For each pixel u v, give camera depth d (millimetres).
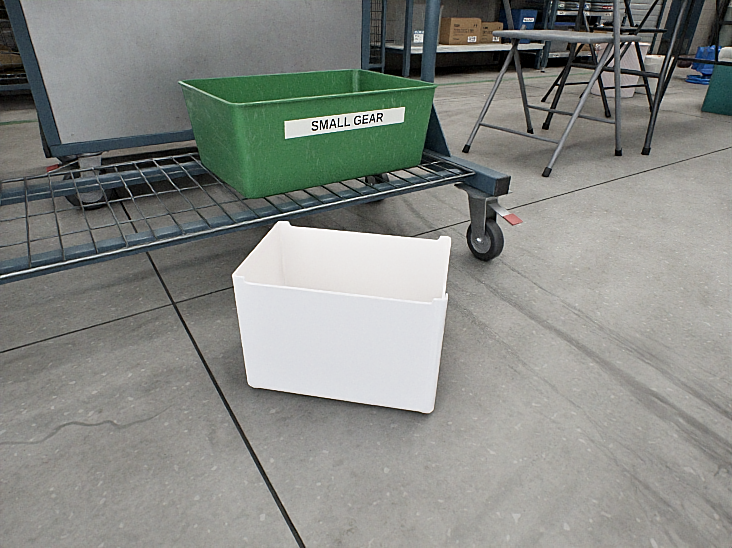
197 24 1211
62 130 1147
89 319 860
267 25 1307
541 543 515
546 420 671
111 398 690
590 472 596
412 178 983
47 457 598
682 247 1175
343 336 626
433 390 645
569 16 5225
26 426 640
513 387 729
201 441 627
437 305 575
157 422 653
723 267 1087
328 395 685
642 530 529
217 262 1058
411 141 981
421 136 990
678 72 4744
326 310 609
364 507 549
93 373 736
